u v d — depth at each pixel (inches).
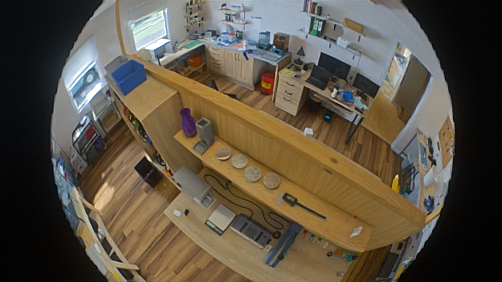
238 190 51.86
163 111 32.50
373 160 100.82
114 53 79.19
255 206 48.99
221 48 120.48
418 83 102.61
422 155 62.84
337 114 125.69
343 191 23.62
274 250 38.88
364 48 78.39
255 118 26.48
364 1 52.91
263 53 108.31
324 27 86.18
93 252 25.92
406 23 38.57
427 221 12.41
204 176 53.75
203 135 31.81
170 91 33.29
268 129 25.30
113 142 100.73
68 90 49.08
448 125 41.06
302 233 43.86
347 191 23.02
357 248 21.84
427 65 44.69
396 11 33.80
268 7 96.36
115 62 41.66
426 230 33.21
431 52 32.50
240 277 59.90
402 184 87.44
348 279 53.49
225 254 39.58
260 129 25.77
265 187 29.62
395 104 144.40
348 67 89.80
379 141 111.53
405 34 46.90
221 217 45.36
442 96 42.97
